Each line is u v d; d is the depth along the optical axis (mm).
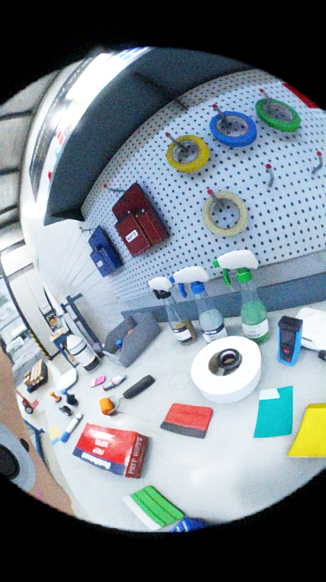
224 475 59
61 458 111
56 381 2141
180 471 93
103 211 570
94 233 631
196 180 312
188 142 228
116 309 979
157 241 429
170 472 95
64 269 1338
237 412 170
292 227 226
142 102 150
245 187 252
